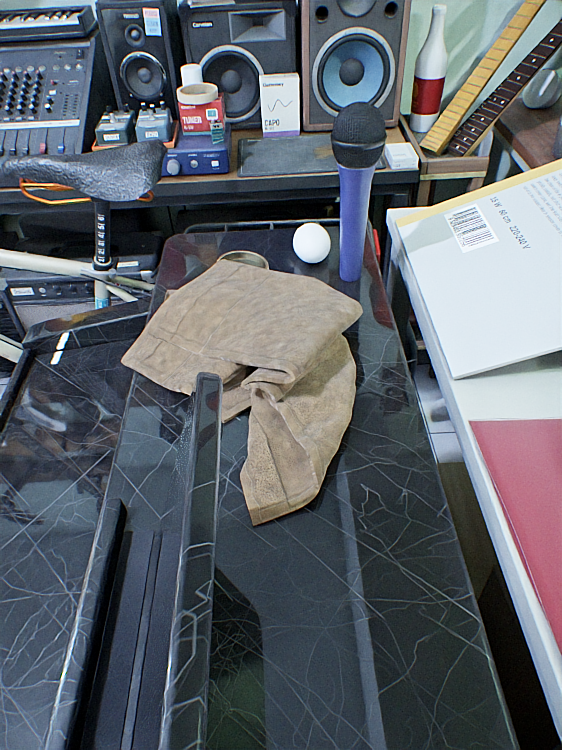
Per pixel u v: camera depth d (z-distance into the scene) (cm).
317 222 107.5
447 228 60.9
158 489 41.6
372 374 49.6
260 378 43.8
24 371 73.8
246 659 32.6
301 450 43.0
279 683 31.6
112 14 125.4
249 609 34.7
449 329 50.2
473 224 59.6
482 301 51.0
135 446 44.7
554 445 41.0
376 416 45.9
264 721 30.3
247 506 39.7
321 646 32.9
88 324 74.5
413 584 35.4
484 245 56.4
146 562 37.2
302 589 35.5
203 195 129.7
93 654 32.5
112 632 34.0
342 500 40.2
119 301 157.9
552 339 45.0
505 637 56.4
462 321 50.3
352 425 45.3
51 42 137.1
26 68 134.8
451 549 37.1
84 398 68.7
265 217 153.0
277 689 31.4
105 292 113.4
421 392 176.8
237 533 38.6
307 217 155.6
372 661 32.2
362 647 32.8
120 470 43.0
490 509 38.5
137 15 125.4
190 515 20.3
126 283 114.9
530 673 51.5
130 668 32.4
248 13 128.4
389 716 30.2
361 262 59.0
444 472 102.4
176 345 51.5
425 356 189.0
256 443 42.1
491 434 41.9
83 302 157.0
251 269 56.7
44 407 68.9
